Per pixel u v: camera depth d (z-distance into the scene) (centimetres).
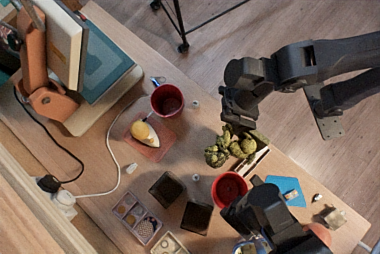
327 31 175.7
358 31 173.6
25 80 63.6
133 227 71.4
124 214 73.5
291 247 36.5
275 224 35.3
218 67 176.8
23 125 83.6
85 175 77.7
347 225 67.8
